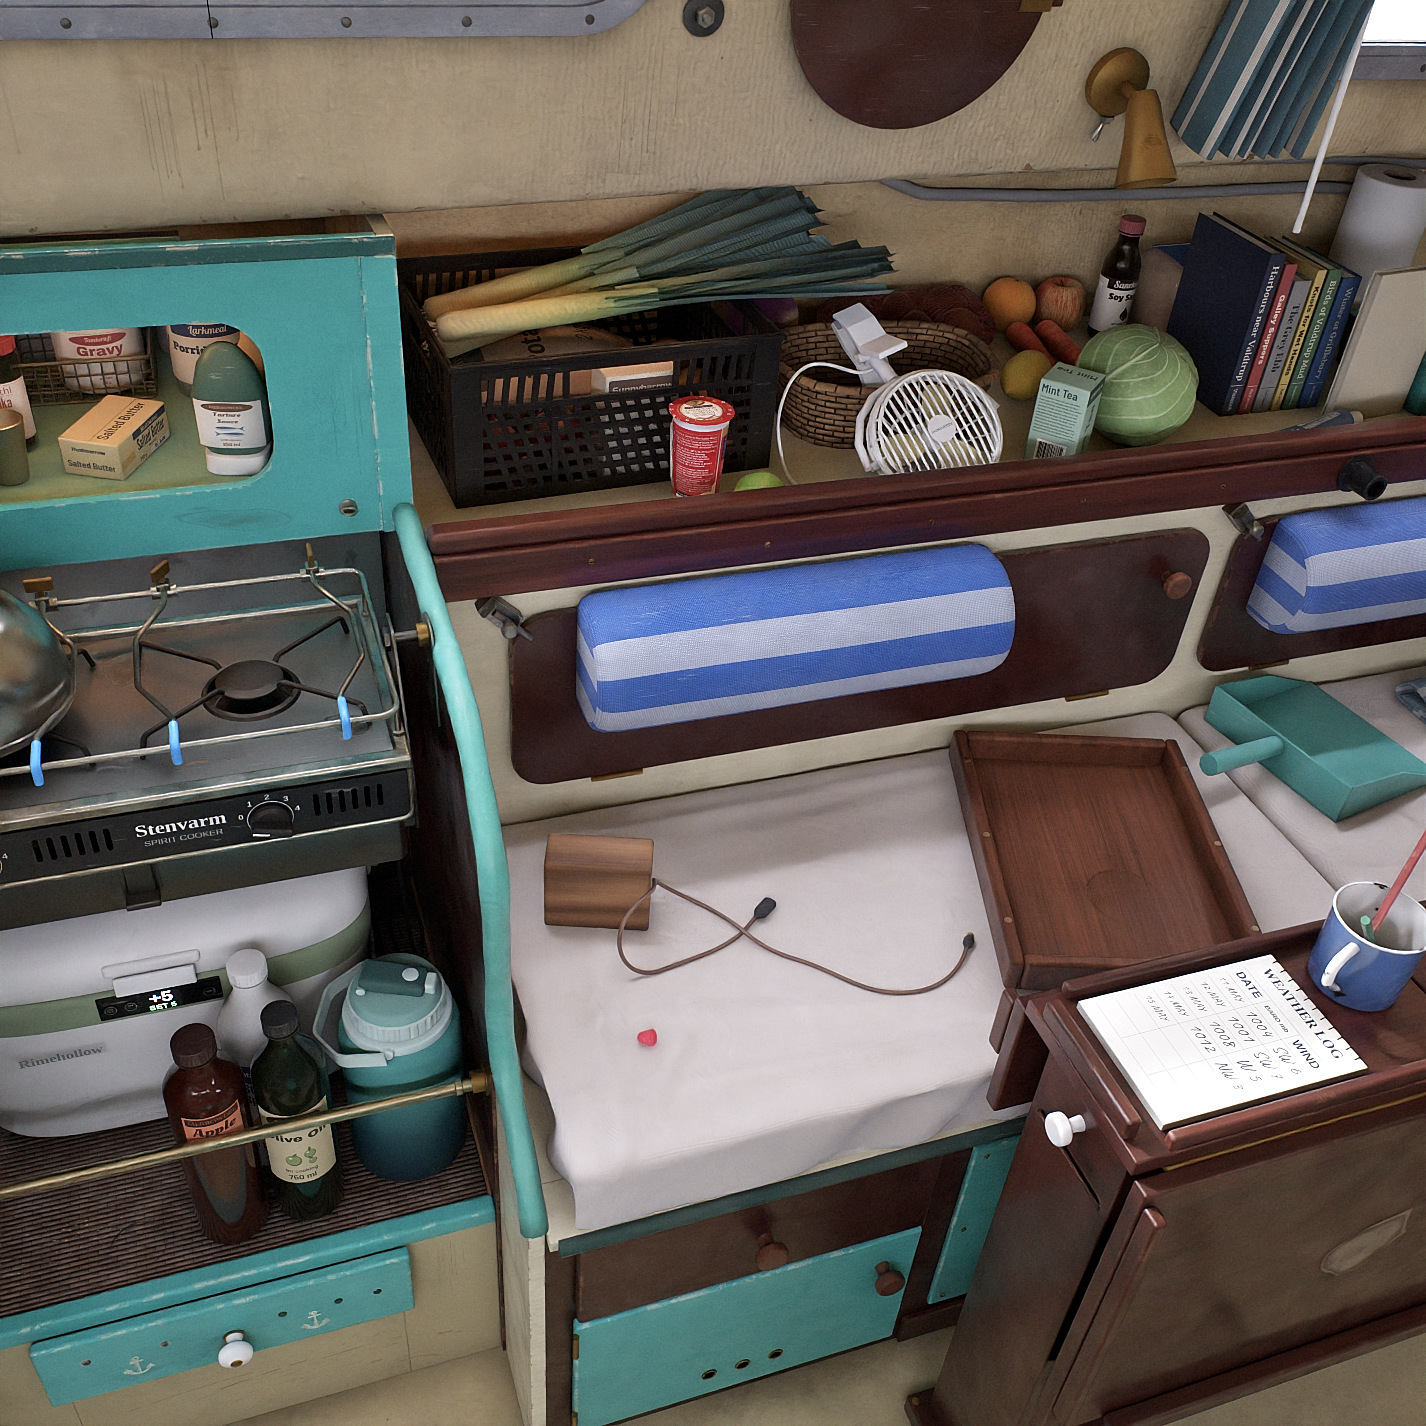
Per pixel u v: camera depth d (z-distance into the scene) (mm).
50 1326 1357
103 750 1168
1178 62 1397
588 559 1401
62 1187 1471
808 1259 1486
